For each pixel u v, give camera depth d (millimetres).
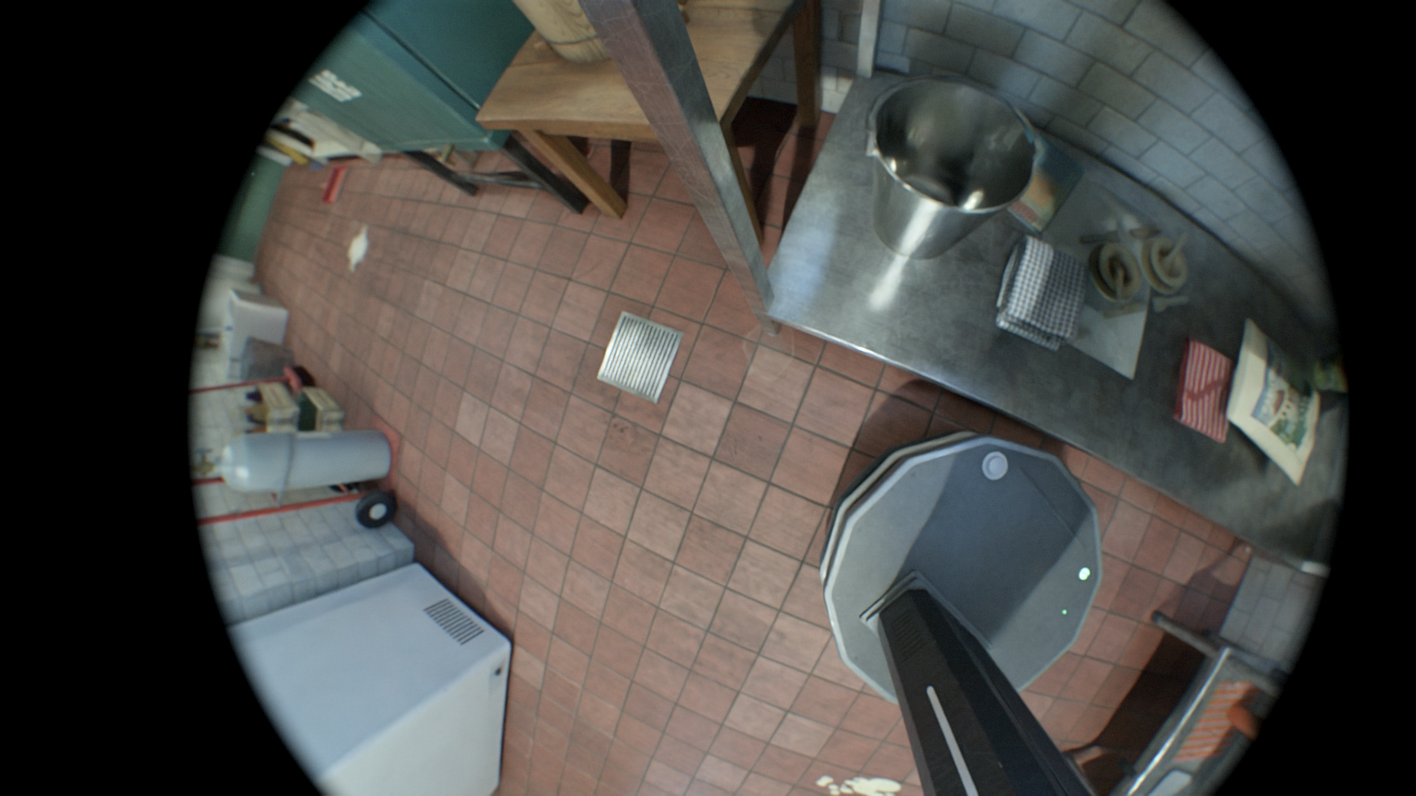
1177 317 512
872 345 605
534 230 924
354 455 862
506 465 938
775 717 837
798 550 825
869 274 604
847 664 558
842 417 810
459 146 556
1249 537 476
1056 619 506
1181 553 676
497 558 950
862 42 511
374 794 391
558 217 913
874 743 800
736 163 520
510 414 934
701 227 852
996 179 446
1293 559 441
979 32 429
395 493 1029
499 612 957
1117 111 422
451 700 660
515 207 938
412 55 301
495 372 942
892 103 400
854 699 810
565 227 910
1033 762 185
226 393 865
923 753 255
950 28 447
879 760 797
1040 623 510
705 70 376
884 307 602
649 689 887
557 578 918
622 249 881
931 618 432
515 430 931
